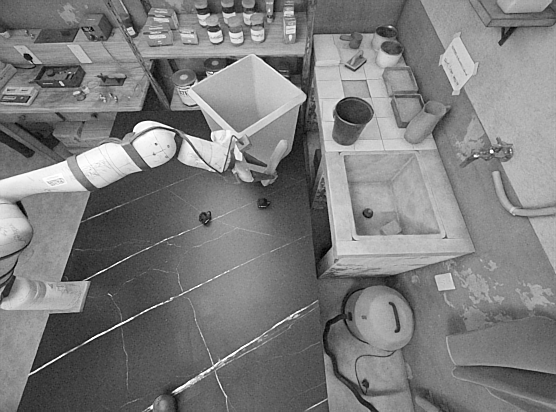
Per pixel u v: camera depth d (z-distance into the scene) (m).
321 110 1.262
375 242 0.960
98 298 0.887
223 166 0.587
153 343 0.826
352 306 1.414
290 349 0.817
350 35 1.436
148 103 2.049
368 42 1.504
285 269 0.930
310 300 0.883
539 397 0.631
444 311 1.133
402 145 1.165
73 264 0.940
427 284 1.259
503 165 0.823
